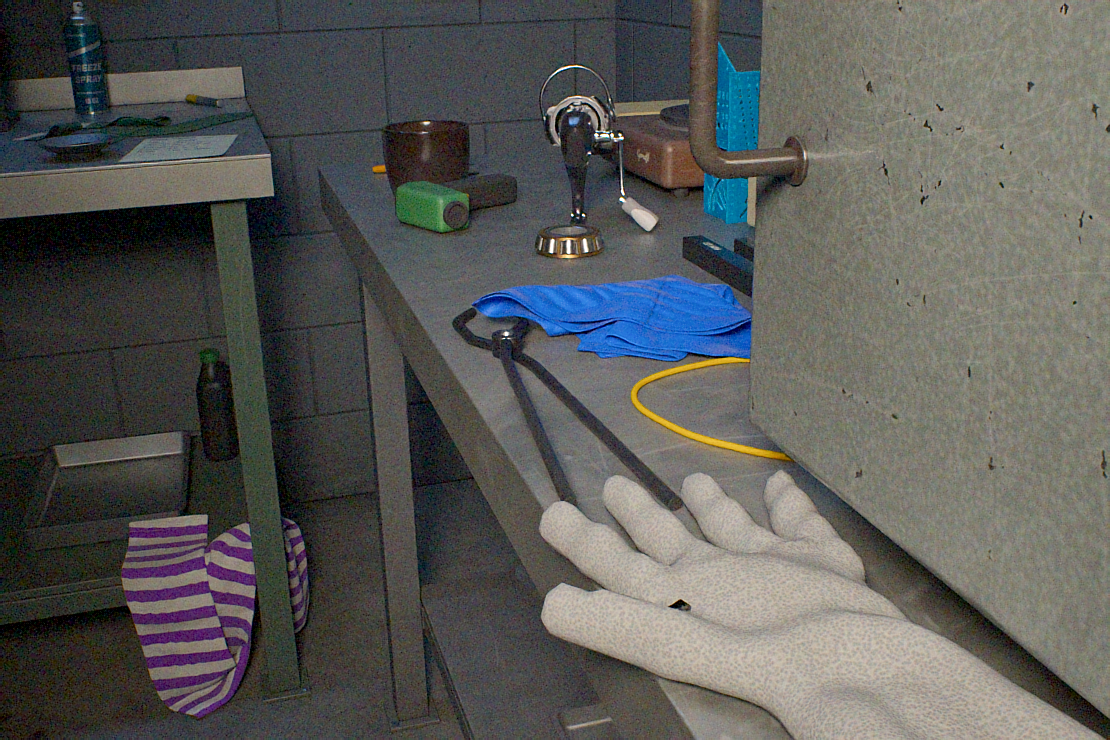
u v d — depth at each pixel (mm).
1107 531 350
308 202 2412
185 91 2244
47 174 1539
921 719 394
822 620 443
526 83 2462
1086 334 349
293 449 2574
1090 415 351
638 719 496
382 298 1128
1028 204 367
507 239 1180
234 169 1606
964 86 391
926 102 413
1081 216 345
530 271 1060
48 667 2025
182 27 2235
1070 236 350
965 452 415
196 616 1864
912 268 434
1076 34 337
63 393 2392
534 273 1053
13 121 1975
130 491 2128
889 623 433
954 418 419
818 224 498
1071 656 372
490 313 890
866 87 449
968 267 401
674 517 538
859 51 450
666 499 603
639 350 827
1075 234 348
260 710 1899
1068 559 368
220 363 2219
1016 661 468
